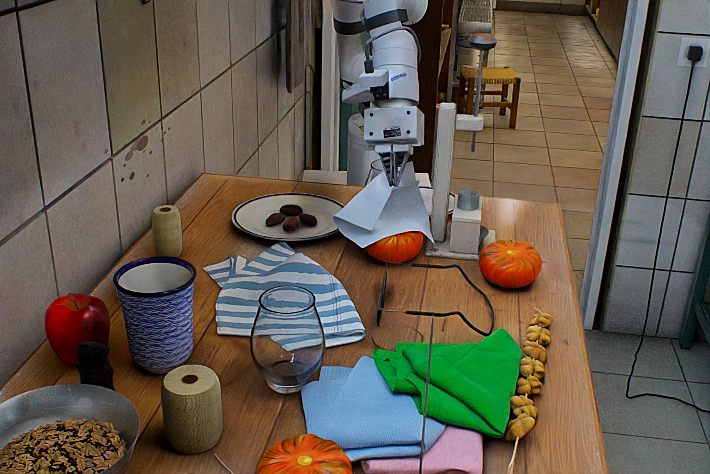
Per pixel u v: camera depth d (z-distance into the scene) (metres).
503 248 1.177
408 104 1.234
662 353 2.575
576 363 0.995
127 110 1.230
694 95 2.317
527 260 1.149
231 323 1.055
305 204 1.410
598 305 2.789
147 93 1.300
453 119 1.196
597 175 4.062
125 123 1.227
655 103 2.345
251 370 0.965
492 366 0.941
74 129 1.070
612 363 2.517
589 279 2.663
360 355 1.000
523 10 8.633
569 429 0.877
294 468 0.741
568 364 0.993
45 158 1.002
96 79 1.119
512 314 1.101
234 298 1.103
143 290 0.967
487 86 5.640
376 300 1.127
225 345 1.013
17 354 0.977
